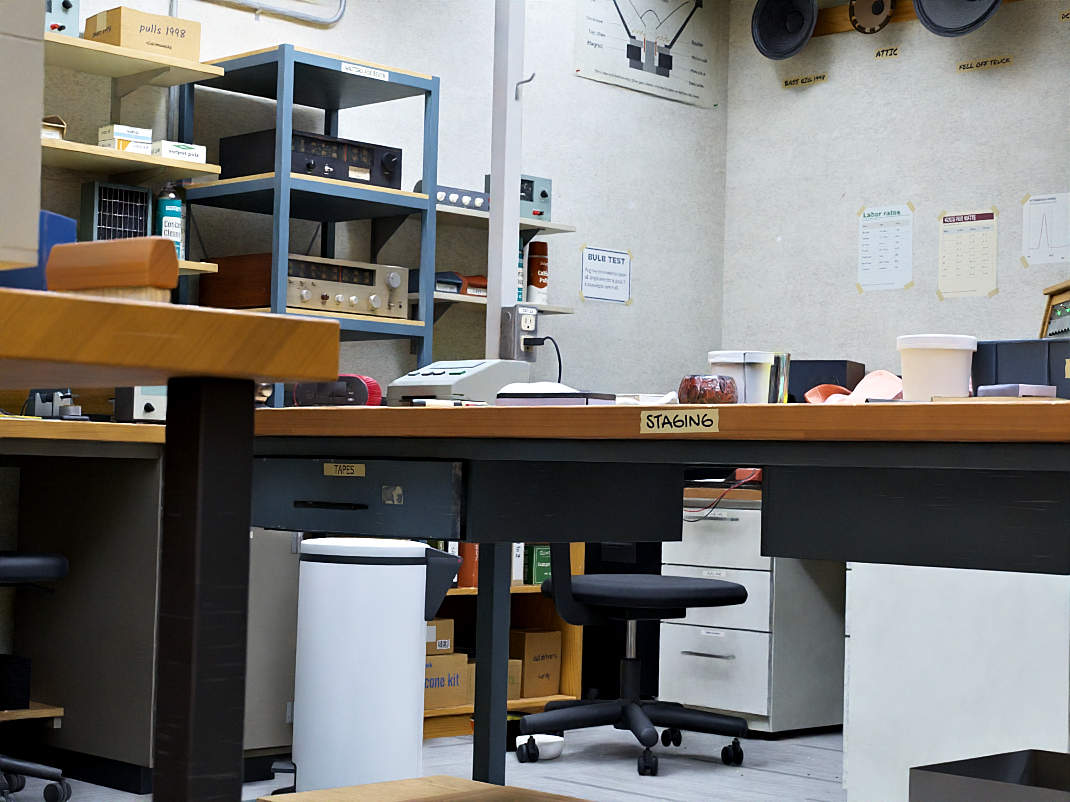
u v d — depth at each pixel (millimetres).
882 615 4321
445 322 6051
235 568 1171
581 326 6484
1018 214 6162
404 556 4475
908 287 6440
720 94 7003
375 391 3294
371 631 4433
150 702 4492
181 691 1157
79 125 5136
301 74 5180
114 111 5201
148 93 5288
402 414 2766
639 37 6691
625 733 5824
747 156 6954
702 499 5897
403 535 2817
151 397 4452
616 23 6610
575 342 6463
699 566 6132
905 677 4271
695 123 6904
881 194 6536
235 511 1172
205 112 5419
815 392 2882
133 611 4559
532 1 6331
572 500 2916
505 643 3597
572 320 6453
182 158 5083
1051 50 6106
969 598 4165
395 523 2830
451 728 5653
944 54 6385
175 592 1166
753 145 6937
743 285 6941
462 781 3466
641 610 5207
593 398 2624
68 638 4752
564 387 2940
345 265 5217
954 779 2361
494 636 3578
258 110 5548
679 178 6841
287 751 4764
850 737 4367
